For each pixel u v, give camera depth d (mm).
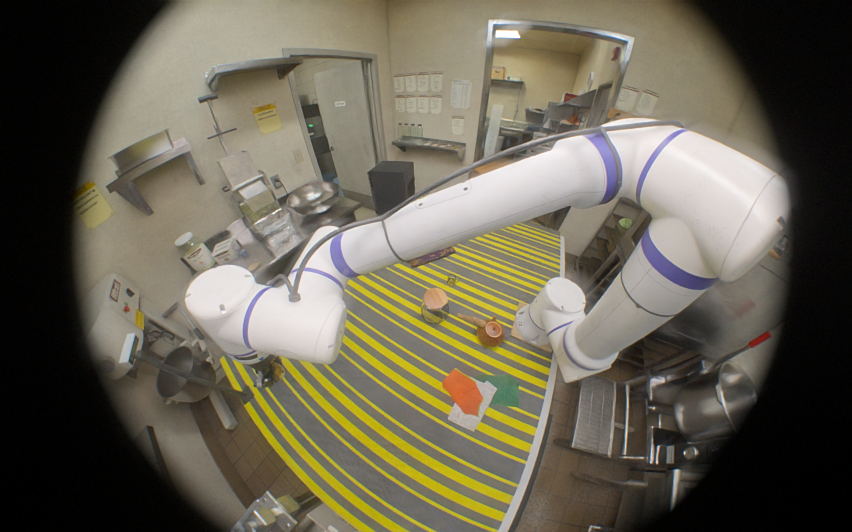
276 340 194
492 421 524
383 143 2149
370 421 520
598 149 178
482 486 369
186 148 530
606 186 187
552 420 982
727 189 74
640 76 819
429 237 250
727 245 78
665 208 143
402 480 386
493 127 4695
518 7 931
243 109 856
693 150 103
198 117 646
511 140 5067
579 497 562
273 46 797
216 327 168
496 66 4204
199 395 594
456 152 1833
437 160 2230
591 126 1943
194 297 158
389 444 468
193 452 439
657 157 140
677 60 581
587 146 183
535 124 4897
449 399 586
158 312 616
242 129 907
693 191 106
